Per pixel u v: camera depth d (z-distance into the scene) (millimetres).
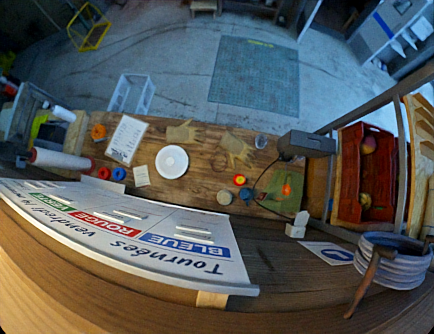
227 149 1021
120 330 96
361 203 692
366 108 559
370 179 766
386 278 151
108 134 1062
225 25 2142
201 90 2000
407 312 78
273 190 1010
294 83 2023
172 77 2024
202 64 2047
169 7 2211
